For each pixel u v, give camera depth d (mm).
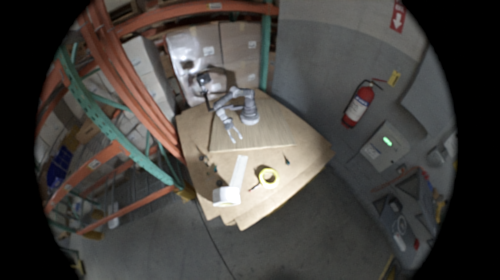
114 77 281
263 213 568
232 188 549
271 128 946
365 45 441
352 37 487
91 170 328
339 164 1197
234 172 734
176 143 926
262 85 1648
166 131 794
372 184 828
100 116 269
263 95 1329
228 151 834
